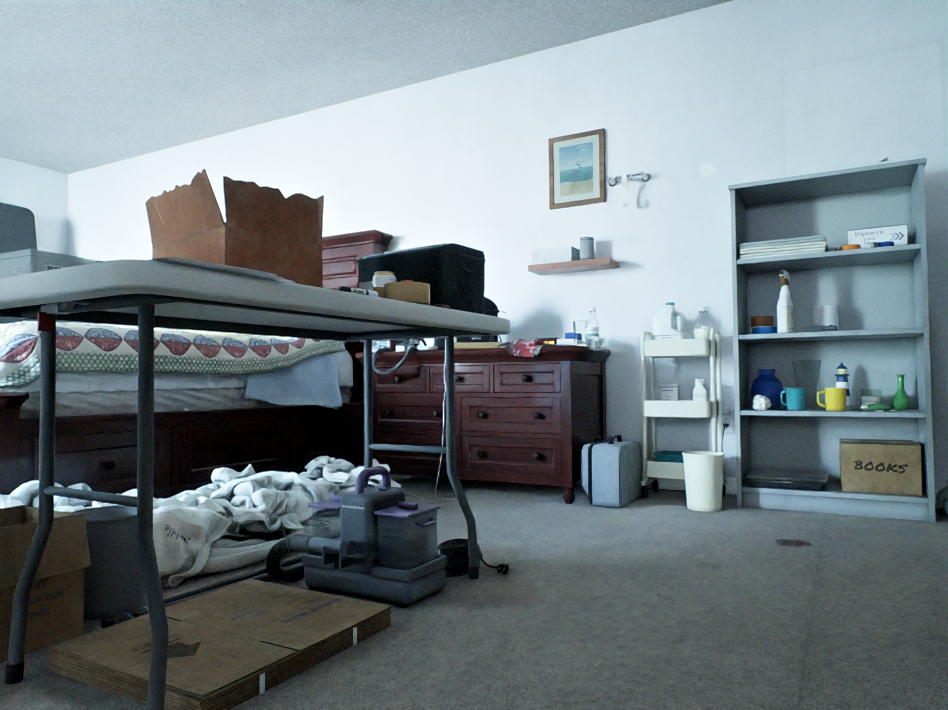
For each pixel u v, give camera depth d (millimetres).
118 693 1227
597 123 3714
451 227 4146
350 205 4528
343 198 4558
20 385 2425
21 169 5741
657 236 3541
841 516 2764
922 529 2514
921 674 1284
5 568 1367
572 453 3098
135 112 4715
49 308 1208
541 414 3182
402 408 3561
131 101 4531
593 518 2768
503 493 3408
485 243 4029
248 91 4392
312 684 1265
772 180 2935
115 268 983
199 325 1691
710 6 3441
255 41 3752
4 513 1601
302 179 4739
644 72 3596
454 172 4145
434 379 3461
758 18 3331
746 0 3360
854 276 3078
